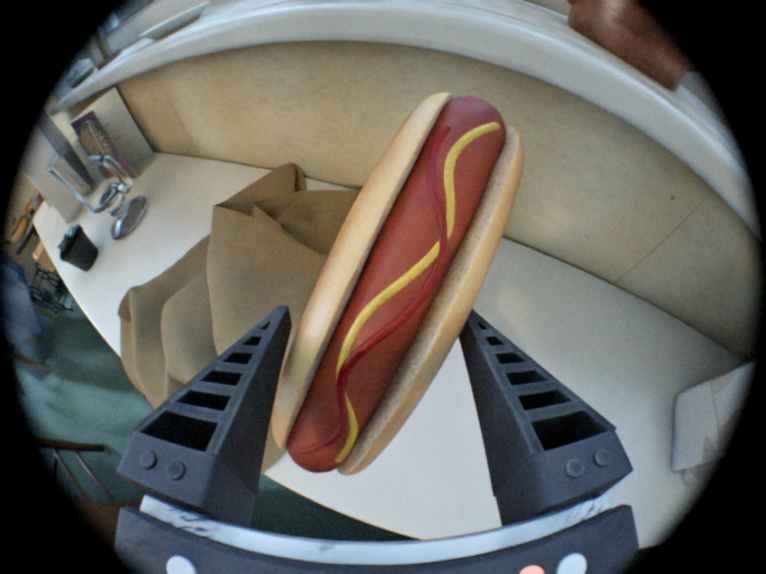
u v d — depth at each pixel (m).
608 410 0.181
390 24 0.102
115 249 0.263
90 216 0.298
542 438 0.059
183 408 0.053
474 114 0.074
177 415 0.052
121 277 0.244
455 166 0.077
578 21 0.099
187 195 0.291
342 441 0.089
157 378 0.191
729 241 0.109
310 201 0.267
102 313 0.225
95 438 0.699
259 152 0.284
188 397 0.058
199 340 0.193
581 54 0.079
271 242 0.225
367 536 0.649
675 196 0.126
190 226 0.269
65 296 0.981
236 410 0.056
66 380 0.795
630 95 0.078
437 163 0.078
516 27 0.085
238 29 0.118
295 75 0.183
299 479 0.170
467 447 0.180
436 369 0.088
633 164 0.133
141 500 0.454
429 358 0.084
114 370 0.850
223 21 0.117
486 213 0.081
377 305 0.082
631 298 0.225
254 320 0.196
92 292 0.237
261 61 0.175
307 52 0.161
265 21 0.112
